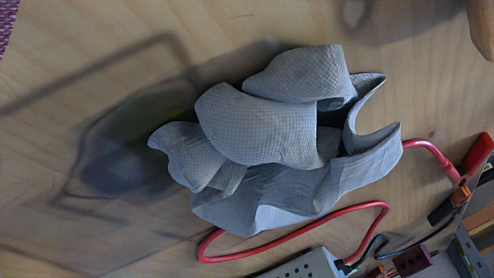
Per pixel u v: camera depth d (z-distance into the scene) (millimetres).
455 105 392
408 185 560
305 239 594
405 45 276
